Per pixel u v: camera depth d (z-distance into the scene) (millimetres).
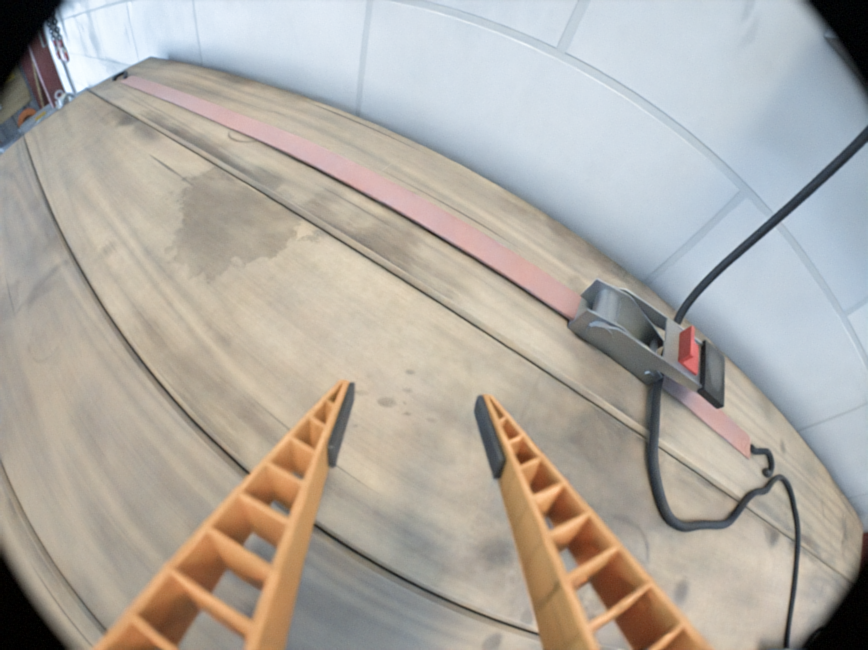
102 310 159
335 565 134
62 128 231
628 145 224
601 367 229
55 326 139
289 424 164
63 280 155
